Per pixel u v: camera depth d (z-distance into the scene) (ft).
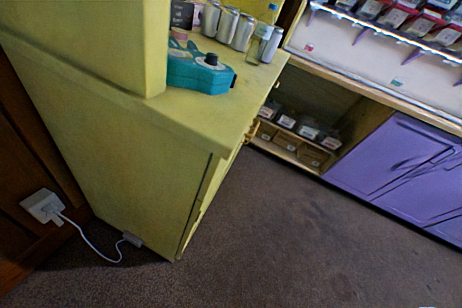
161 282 2.609
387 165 4.157
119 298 2.363
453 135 3.345
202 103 1.044
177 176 1.234
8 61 1.224
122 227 2.735
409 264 4.155
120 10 0.683
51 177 1.975
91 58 0.891
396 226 4.975
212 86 1.096
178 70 1.017
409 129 3.572
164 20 0.759
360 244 4.161
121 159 1.411
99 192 2.143
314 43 4.702
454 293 3.940
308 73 5.199
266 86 1.614
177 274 2.733
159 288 2.554
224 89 1.194
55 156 1.871
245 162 5.073
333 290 3.234
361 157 4.284
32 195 1.807
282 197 4.515
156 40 0.773
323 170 5.015
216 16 2.256
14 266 2.033
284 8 4.638
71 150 1.705
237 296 2.753
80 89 1.078
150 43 0.750
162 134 1.027
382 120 3.702
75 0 0.733
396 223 5.067
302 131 4.659
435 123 3.315
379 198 4.728
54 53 0.968
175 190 1.365
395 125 3.625
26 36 0.984
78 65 0.951
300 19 4.528
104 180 1.836
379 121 3.777
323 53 4.753
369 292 3.401
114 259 2.643
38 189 1.876
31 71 1.170
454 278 4.243
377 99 3.444
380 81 4.635
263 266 3.182
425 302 3.586
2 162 1.471
